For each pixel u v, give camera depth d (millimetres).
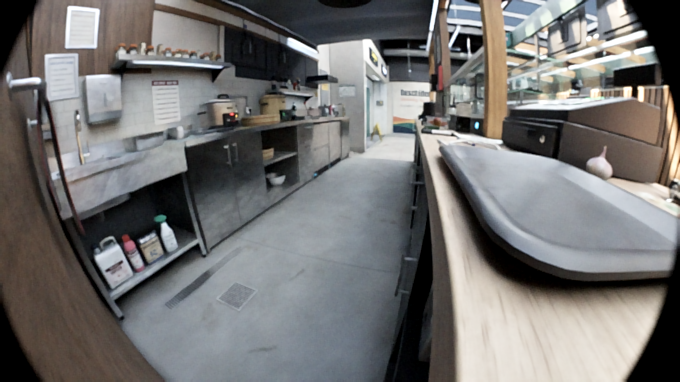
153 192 1548
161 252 1167
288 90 3226
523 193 174
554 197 159
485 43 664
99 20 753
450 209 160
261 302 1132
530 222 120
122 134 1236
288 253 1612
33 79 109
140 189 1464
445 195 189
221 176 1619
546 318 53
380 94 9151
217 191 1592
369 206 2397
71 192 571
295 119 3073
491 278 84
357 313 1064
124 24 957
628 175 217
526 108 455
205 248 1539
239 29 2191
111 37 902
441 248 129
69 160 826
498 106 718
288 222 2086
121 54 917
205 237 1493
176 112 1719
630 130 197
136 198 1429
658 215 64
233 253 1580
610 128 226
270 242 1752
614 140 221
